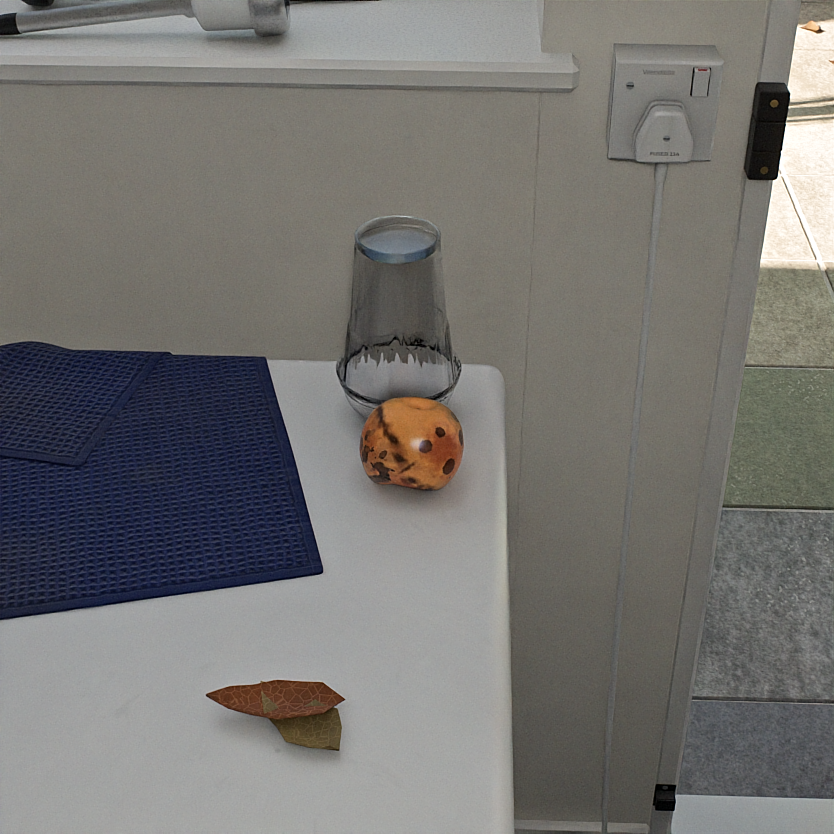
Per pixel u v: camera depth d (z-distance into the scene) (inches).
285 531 39.68
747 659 85.12
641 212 51.27
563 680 64.80
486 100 49.08
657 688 64.85
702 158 48.04
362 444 40.80
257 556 38.78
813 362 113.09
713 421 56.53
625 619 62.52
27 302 54.49
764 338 116.15
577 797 69.29
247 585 37.93
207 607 37.20
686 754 78.88
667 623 62.55
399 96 49.13
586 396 55.90
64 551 38.94
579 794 69.16
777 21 47.24
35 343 47.66
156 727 33.68
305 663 35.48
